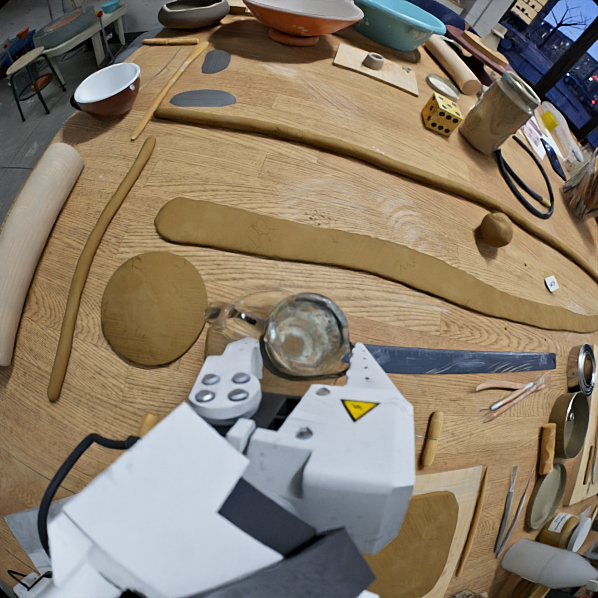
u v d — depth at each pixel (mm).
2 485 149
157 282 255
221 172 310
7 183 961
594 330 401
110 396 224
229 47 393
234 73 369
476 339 321
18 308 198
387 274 310
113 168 284
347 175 344
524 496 272
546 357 344
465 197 387
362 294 303
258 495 53
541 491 282
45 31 722
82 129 290
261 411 84
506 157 470
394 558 212
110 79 280
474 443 283
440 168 393
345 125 374
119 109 280
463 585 220
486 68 682
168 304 252
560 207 489
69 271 243
